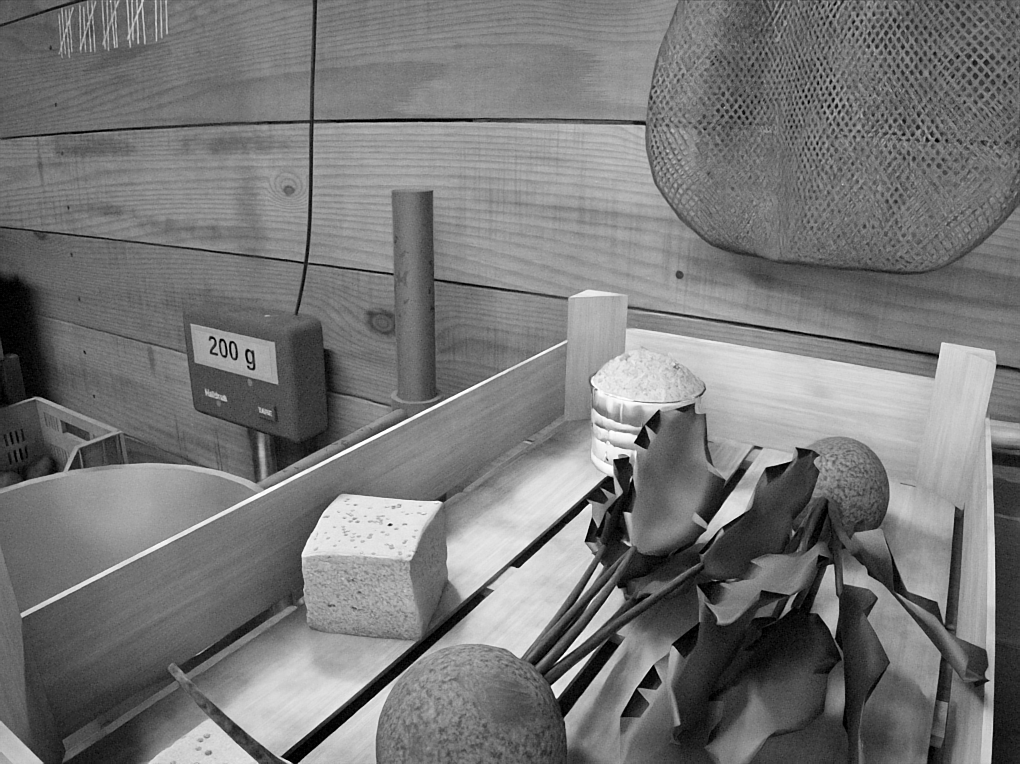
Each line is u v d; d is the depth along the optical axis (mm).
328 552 333
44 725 251
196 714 294
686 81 623
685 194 696
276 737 285
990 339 592
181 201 1081
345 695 310
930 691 308
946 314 606
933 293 607
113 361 1306
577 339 587
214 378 1003
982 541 323
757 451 561
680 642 267
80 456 1117
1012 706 308
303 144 924
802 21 555
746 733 245
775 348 694
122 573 282
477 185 810
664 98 682
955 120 512
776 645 286
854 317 647
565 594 384
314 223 950
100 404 1376
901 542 429
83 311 1321
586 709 305
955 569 417
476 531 443
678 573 354
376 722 296
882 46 518
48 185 1278
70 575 597
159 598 300
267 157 963
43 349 1451
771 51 586
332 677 321
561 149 748
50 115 1222
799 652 278
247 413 985
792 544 357
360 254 924
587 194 748
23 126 1282
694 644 269
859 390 513
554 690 316
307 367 939
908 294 618
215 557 323
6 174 1359
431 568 361
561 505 474
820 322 664
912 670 322
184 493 621
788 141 585
